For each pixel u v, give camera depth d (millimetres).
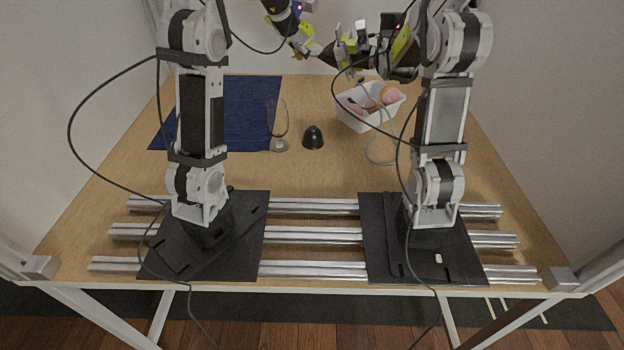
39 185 628
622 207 507
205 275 545
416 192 508
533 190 712
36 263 560
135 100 958
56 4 660
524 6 755
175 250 571
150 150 851
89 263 599
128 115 924
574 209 600
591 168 565
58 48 668
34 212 618
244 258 571
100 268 560
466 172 798
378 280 541
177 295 1345
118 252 617
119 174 781
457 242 600
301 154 844
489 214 681
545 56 683
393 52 597
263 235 611
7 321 1264
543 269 598
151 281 573
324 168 804
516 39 783
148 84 1031
